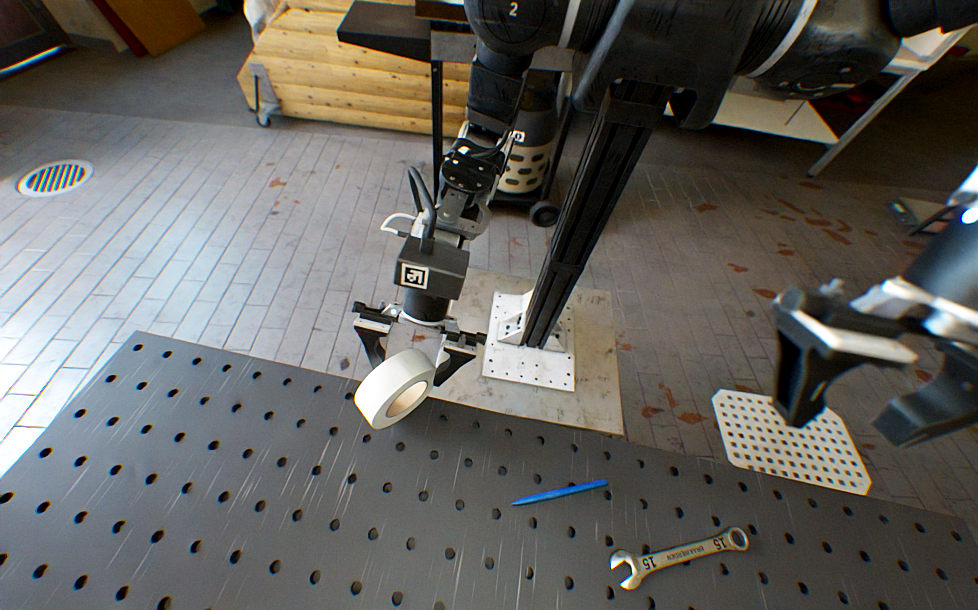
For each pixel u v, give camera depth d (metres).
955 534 0.507
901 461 1.282
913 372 1.515
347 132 2.216
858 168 2.497
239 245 1.608
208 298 1.433
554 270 0.640
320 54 1.901
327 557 0.428
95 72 2.379
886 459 1.281
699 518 0.488
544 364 0.859
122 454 0.474
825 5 0.308
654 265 1.760
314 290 1.500
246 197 1.796
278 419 0.516
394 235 1.729
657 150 2.408
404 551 0.438
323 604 0.403
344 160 2.046
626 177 0.474
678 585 0.442
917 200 2.235
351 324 1.419
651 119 0.409
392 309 0.446
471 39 1.186
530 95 1.511
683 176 2.249
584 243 0.592
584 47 0.363
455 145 0.482
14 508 0.430
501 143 0.462
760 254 1.875
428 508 0.467
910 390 1.461
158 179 1.819
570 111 1.405
